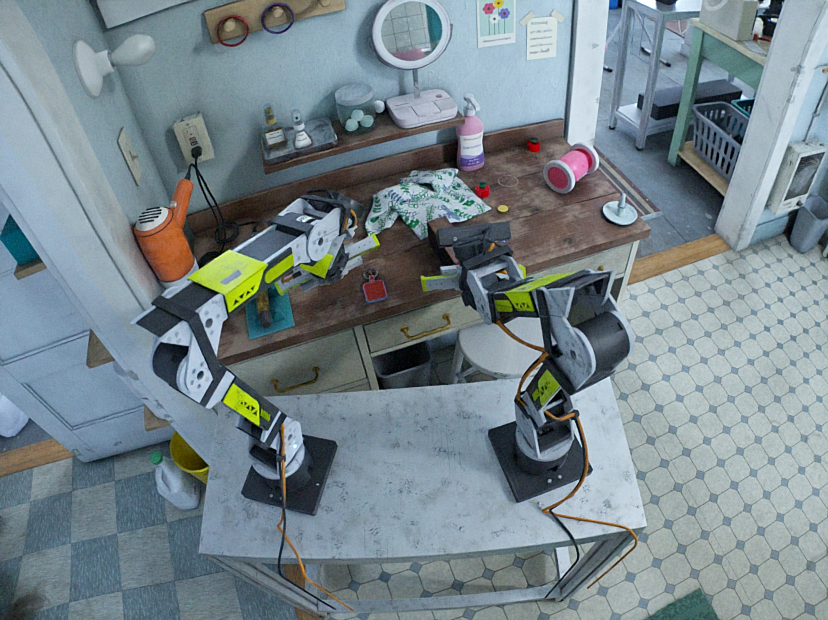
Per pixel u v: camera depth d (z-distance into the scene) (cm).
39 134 55.5
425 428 93.5
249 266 61.0
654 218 248.5
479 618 138.5
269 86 110.1
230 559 81.6
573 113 141.5
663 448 169.9
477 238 83.0
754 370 186.2
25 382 136.7
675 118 286.7
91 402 155.5
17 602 139.7
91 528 158.5
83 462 175.2
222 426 95.7
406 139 133.5
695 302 211.6
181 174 117.4
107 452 175.8
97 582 144.9
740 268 222.9
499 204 127.8
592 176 133.8
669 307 210.9
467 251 80.4
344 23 105.1
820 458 156.8
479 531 80.2
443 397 97.5
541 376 66.5
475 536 79.7
